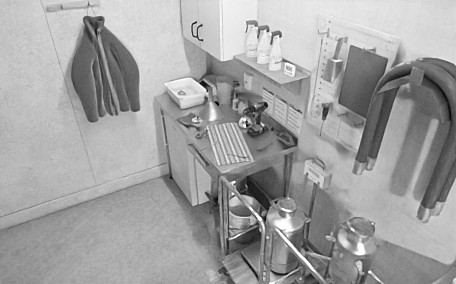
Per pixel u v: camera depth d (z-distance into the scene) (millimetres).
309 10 1984
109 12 2641
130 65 2726
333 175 2229
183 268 2726
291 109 2412
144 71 3011
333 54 1880
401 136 1692
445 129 1487
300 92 2267
